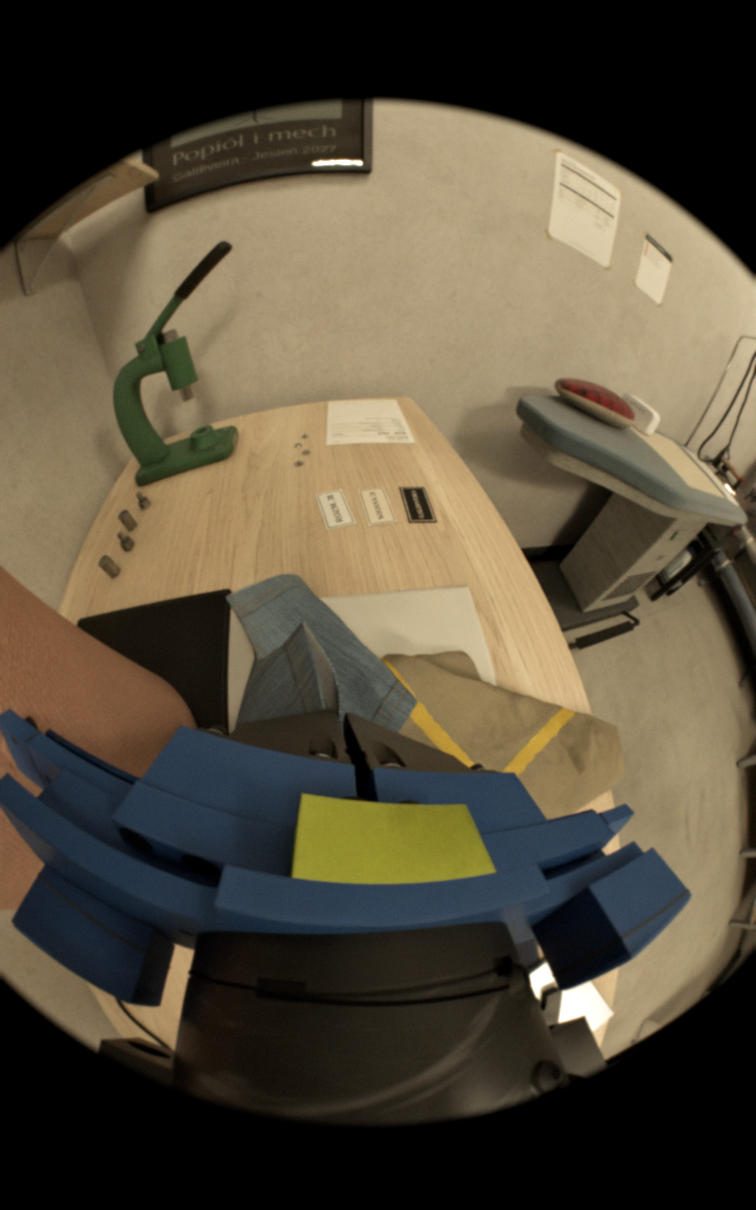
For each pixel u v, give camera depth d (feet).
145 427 1.101
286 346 1.389
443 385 1.826
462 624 0.878
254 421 1.582
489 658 0.824
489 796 0.188
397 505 1.135
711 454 2.090
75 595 0.933
